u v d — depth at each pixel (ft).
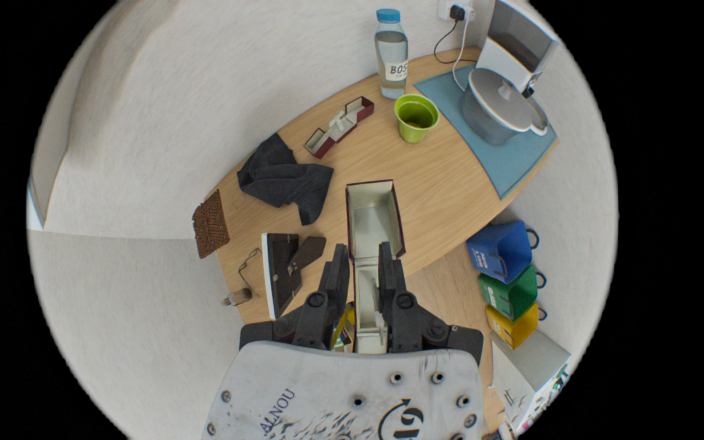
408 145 1.088
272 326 0.243
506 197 0.777
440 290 3.107
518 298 1.653
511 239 2.015
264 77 0.921
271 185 1.251
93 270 0.610
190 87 0.671
